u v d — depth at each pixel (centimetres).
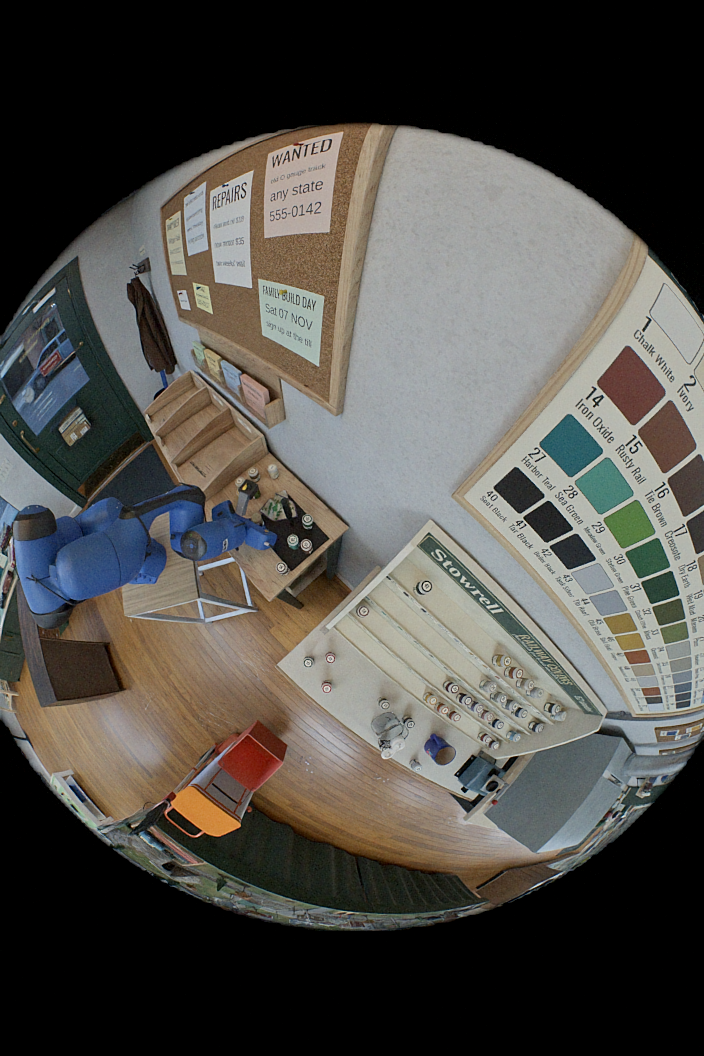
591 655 33.4
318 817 92.1
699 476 6.4
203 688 122.7
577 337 11.8
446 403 29.2
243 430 90.4
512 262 10.4
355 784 109.1
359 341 30.7
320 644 75.3
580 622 31.2
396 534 65.7
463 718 66.4
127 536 31.6
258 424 84.2
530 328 14.8
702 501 6.7
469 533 43.7
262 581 72.9
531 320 14.1
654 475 11.9
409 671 72.0
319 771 111.2
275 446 86.8
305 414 56.5
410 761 60.7
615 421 13.3
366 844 80.5
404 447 41.3
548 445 21.3
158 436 84.9
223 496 81.7
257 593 154.3
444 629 58.4
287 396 56.2
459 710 66.6
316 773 110.2
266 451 88.5
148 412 89.7
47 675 39.0
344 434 51.3
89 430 111.4
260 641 142.6
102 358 88.0
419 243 13.9
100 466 149.2
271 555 76.4
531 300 12.4
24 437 51.5
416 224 11.8
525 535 32.0
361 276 21.3
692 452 6.4
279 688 132.7
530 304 12.8
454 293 17.1
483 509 35.7
